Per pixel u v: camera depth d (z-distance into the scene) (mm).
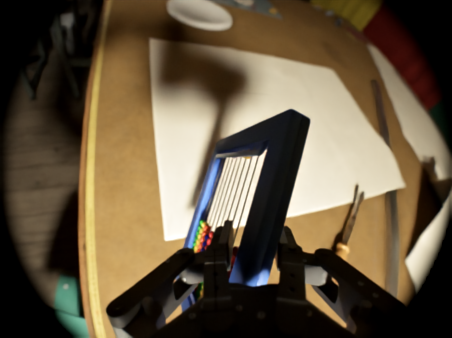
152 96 575
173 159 496
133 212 410
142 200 427
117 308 78
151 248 388
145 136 505
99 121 485
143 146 490
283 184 132
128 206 412
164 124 539
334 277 96
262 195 136
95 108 499
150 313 85
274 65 873
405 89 1417
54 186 1083
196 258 124
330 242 518
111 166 441
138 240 387
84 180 409
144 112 540
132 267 361
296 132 136
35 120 1224
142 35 707
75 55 1609
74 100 1395
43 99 1316
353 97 978
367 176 700
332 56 1171
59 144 1208
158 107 561
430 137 1140
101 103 512
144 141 498
